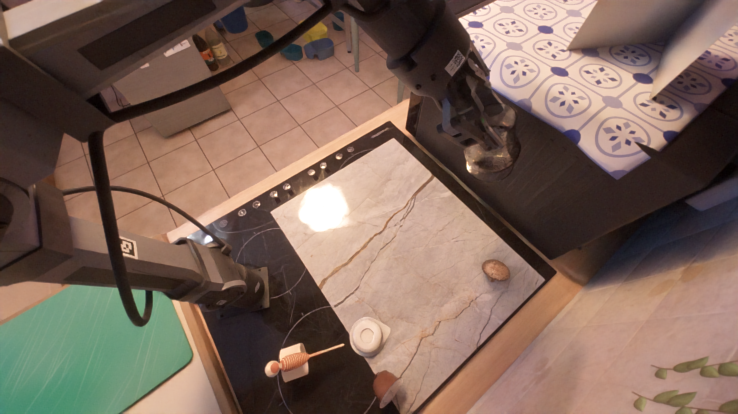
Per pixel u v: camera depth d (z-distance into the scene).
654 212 0.581
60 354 0.448
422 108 0.583
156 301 0.486
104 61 0.144
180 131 1.945
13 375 0.436
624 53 0.384
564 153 0.382
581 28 0.364
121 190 0.324
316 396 0.430
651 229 0.527
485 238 0.553
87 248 0.225
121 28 0.139
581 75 0.361
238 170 1.778
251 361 0.455
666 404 0.208
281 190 0.619
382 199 0.601
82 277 0.232
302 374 0.413
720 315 0.242
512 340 0.468
